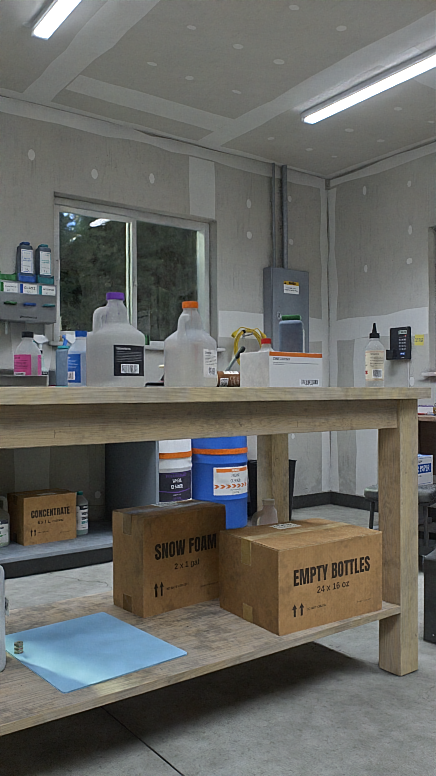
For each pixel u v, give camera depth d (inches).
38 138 152.25
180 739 65.88
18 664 63.29
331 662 84.78
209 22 118.81
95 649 66.68
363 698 74.51
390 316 188.20
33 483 151.22
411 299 182.28
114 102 151.58
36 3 112.19
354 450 199.50
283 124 164.96
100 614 77.44
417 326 180.70
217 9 114.71
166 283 474.89
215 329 183.12
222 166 183.58
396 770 59.91
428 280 177.72
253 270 189.93
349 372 201.01
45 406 54.22
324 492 206.13
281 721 69.42
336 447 205.48
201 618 76.39
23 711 53.74
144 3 112.68
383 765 60.78
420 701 73.55
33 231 151.52
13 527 136.91
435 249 179.63
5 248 147.67
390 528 81.42
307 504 201.82
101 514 161.30
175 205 174.39
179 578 80.02
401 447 80.33
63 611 79.03
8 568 124.73
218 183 182.74
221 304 183.12
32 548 130.81
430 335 178.03
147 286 453.00
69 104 152.37
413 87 144.72
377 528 162.05
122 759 62.20
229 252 184.86
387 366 189.20
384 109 156.18
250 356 73.94
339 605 75.18
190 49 128.29
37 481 151.78
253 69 136.53
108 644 68.03
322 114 153.71
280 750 63.66
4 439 52.20
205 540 82.72
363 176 195.95
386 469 81.91
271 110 156.65
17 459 149.05
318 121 163.18
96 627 73.07
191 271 485.88
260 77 140.06
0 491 146.75
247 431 66.71
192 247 484.25
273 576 71.17
